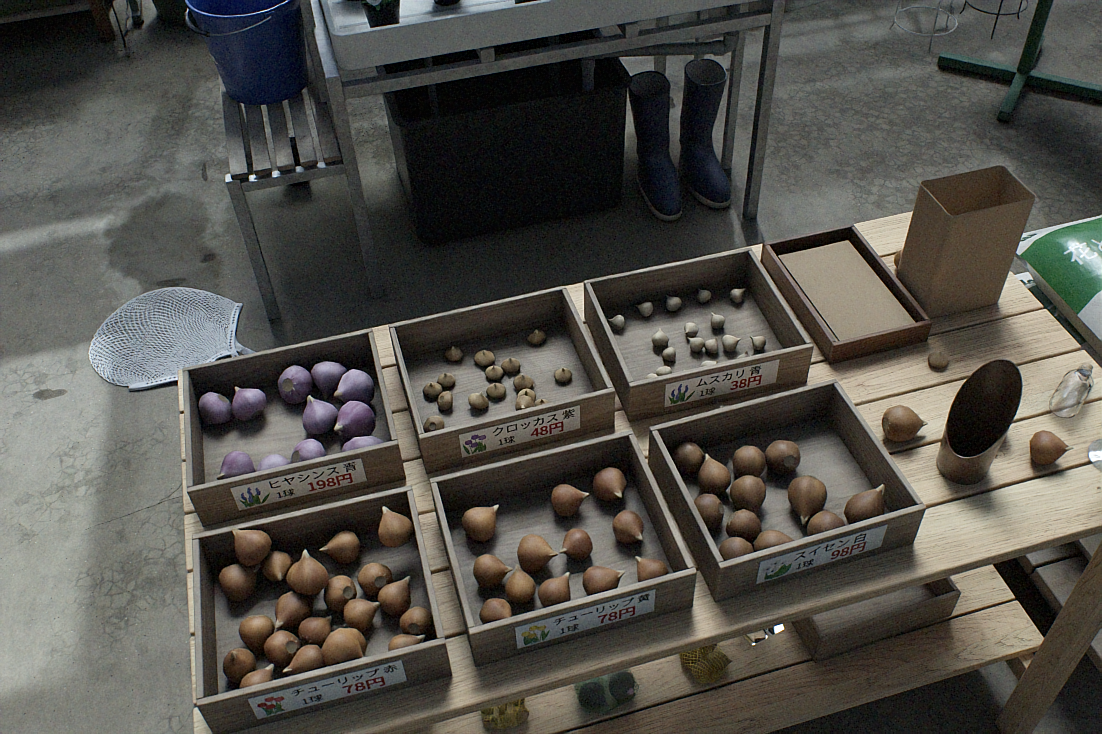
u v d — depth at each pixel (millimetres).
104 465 2408
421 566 1300
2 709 1989
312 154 2468
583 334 1487
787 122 3320
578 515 1347
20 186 3204
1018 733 1850
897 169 3124
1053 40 3628
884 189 3056
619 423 1466
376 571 1252
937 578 1292
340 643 1138
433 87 2892
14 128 3438
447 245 2935
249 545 1245
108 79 3642
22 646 2083
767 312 1581
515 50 3082
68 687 2017
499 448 1419
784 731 1911
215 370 1475
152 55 3752
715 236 2927
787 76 3516
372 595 1256
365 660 1137
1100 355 1706
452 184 2809
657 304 1626
